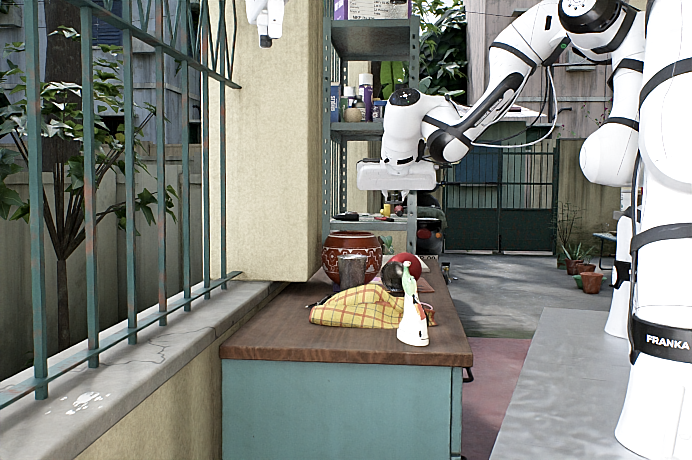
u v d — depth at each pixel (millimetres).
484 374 3461
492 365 3631
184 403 1002
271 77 1561
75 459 670
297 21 1545
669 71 630
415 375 1106
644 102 659
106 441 740
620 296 1218
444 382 1103
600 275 5927
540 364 1025
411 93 1472
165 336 1036
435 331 1234
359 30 2554
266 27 982
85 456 691
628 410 718
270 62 1558
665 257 673
